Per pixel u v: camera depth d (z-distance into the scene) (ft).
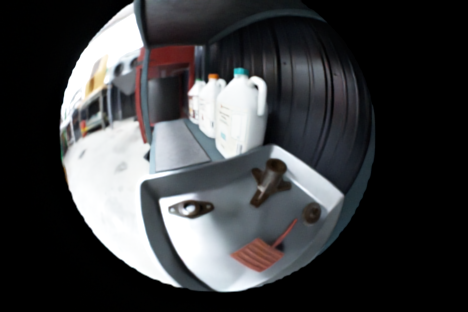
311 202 0.453
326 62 0.298
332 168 0.513
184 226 0.467
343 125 0.368
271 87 1.213
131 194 1.093
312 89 0.675
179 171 0.687
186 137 1.650
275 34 0.712
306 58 0.559
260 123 0.917
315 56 0.419
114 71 2.512
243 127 0.894
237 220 0.534
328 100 0.492
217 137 1.330
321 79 0.511
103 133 3.227
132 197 1.048
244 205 0.653
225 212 0.605
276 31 0.666
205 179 0.784
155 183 0.608
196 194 0.751
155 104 2.823
